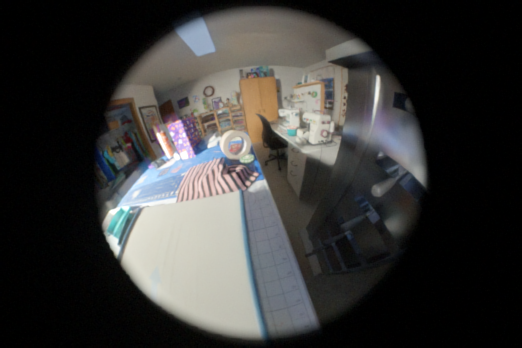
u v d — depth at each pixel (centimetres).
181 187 31.3
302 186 110.1
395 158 13.1
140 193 32.1
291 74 245.8
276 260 13.9
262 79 205.9
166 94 198.1
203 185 28.9
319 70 178.0
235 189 27.8
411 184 29.0
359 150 25.2
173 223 11.4
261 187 28.8
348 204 34.1
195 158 52.3
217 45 88.3
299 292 8.8
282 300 8.2
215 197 15.3
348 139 30.1
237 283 6.1
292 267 12.4
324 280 50.5
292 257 13.8
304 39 81.6
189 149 52.4
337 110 193.9
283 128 140.9
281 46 114.2
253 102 238.8
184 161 52.0
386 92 9.7
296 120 120.3
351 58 13.3
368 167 23.2
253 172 33.7
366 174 24.4
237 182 28.5
